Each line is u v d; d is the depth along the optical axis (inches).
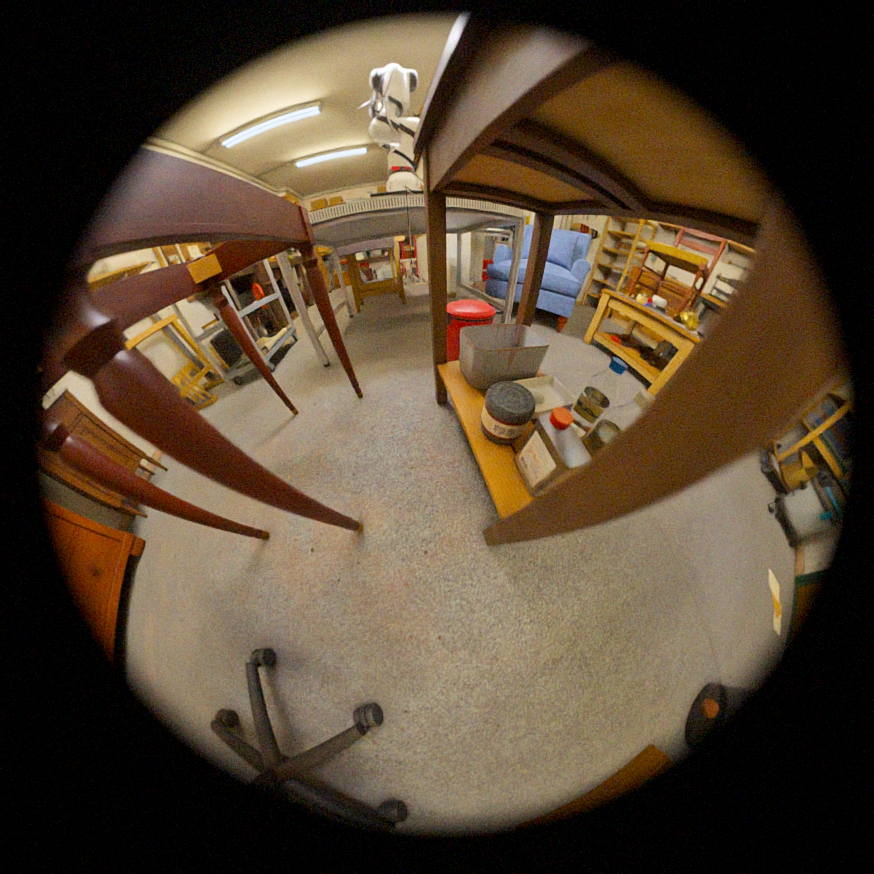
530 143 2.34
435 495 19.08
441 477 20.46
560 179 4.28
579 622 9.36
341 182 73.41
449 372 21.06
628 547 12.92
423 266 109.88
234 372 31.75
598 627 8.52
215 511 14.79
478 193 8.33
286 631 8.39
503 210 19.80
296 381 34.49
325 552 14.48
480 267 107.33
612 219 45.81
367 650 8.81
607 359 40.33
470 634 10.14
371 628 10.24
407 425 25.51
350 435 24.46
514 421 11.90
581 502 4.01
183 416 2.67
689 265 15.05
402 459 22.02
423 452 22.65
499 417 12.20
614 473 2.96
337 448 23.01
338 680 6.36
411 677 7.46
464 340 17.15
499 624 10.55
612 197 4.16
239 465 4.83
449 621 11.00
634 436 2.44
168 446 2.22
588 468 3.71
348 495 18.82
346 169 57.63
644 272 44.13
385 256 148.23
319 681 5.86
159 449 2.00
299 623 9.29
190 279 6.20
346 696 5.41
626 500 2.65
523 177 5.78
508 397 12.67
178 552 8.96
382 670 7.69
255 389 34.13
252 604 9.08
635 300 28.98
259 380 36.83
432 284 14.75
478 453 14.03
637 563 11.49
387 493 19.17
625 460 2.68
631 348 36.53
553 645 8.47
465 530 16.57
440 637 10.02
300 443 23.47
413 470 21.06
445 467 21.28
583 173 3.13
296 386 33.19
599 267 69.66
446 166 5.05
